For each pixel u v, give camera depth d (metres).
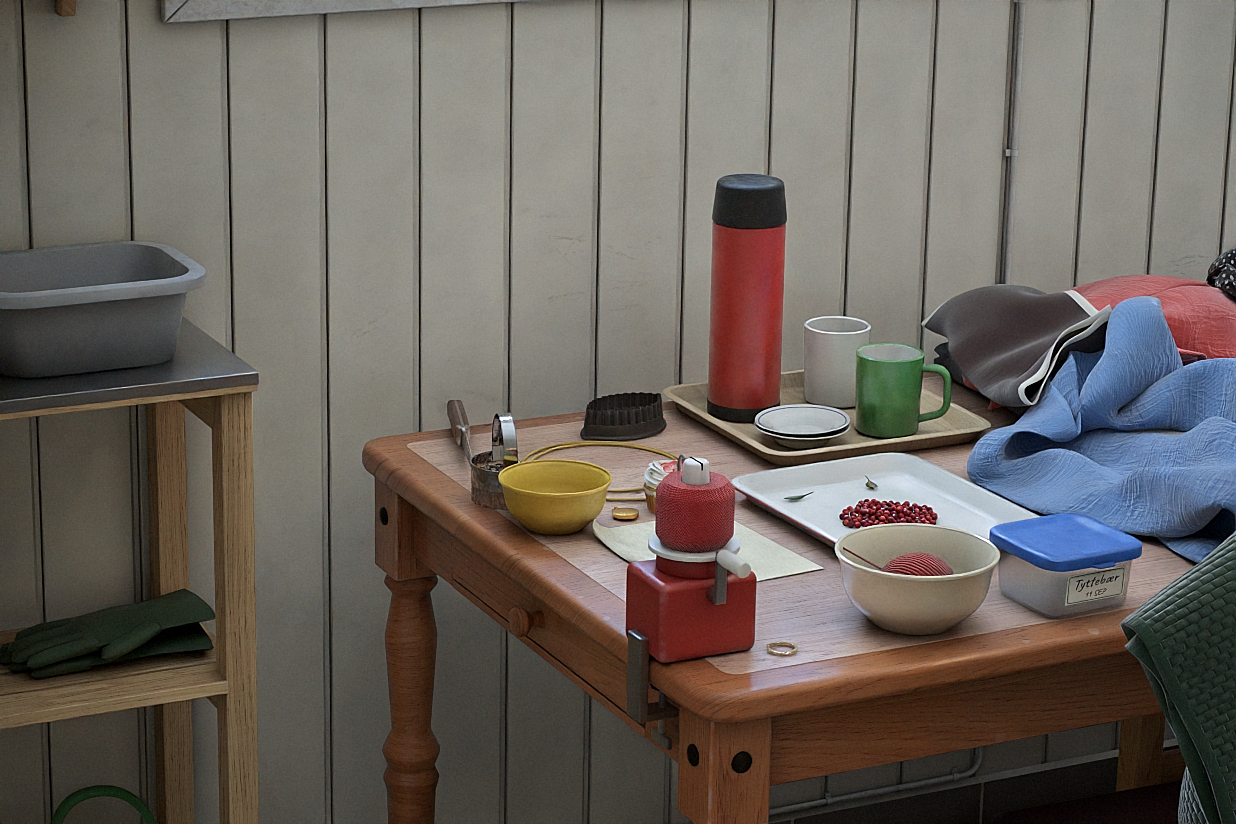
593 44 3.764
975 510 3.401
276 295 3.667
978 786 4.322
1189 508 3.243
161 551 3.645
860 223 4.001
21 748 3.676
